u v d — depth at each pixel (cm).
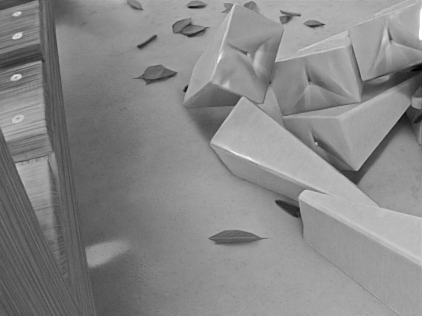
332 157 50.5
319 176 45.4
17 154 33.8
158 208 53.0
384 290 41.3
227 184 54.5
